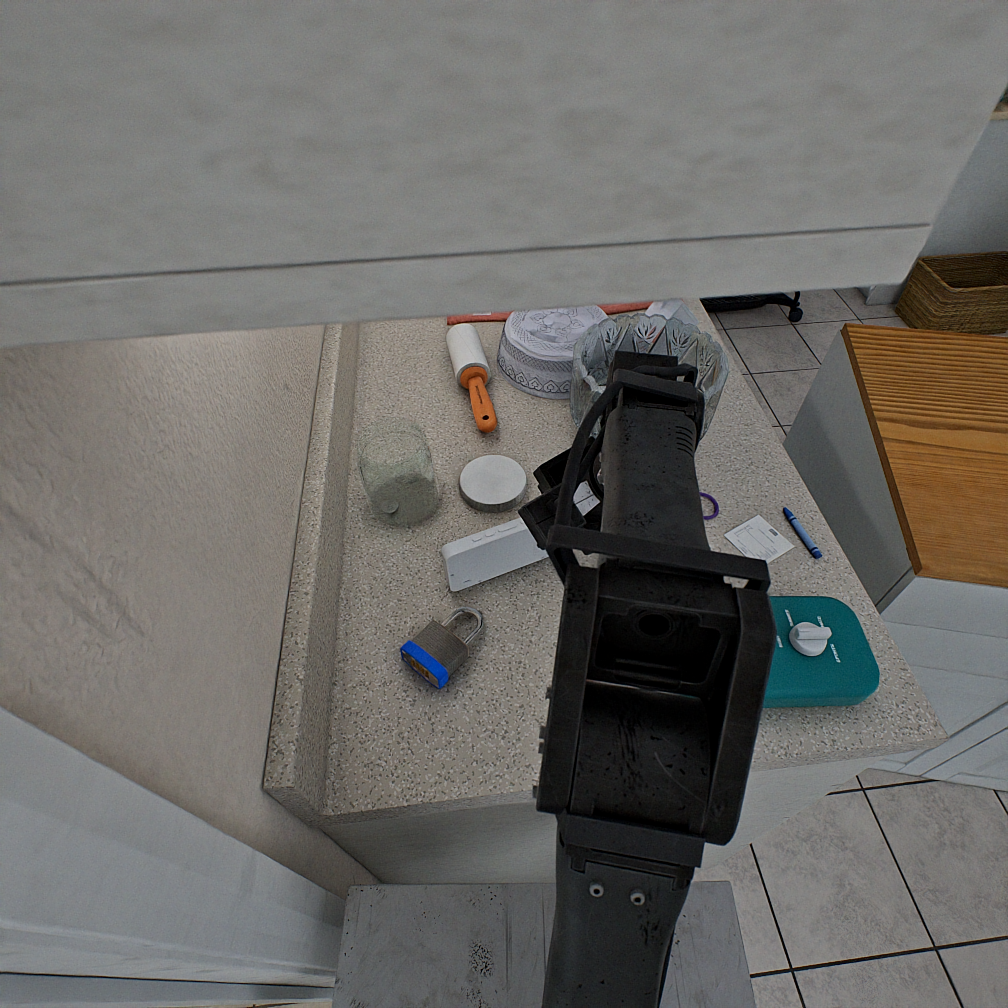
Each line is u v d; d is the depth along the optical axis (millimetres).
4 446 233
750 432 841
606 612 256
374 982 473
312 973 533
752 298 2694
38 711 238
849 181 151
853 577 689
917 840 1325
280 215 142
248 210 140
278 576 544
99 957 268
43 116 122
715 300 2642
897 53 131
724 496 767
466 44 121
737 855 1309
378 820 592
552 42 122
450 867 841
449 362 946
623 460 353
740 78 131
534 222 150
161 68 118
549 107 131
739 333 2526
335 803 541
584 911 270
